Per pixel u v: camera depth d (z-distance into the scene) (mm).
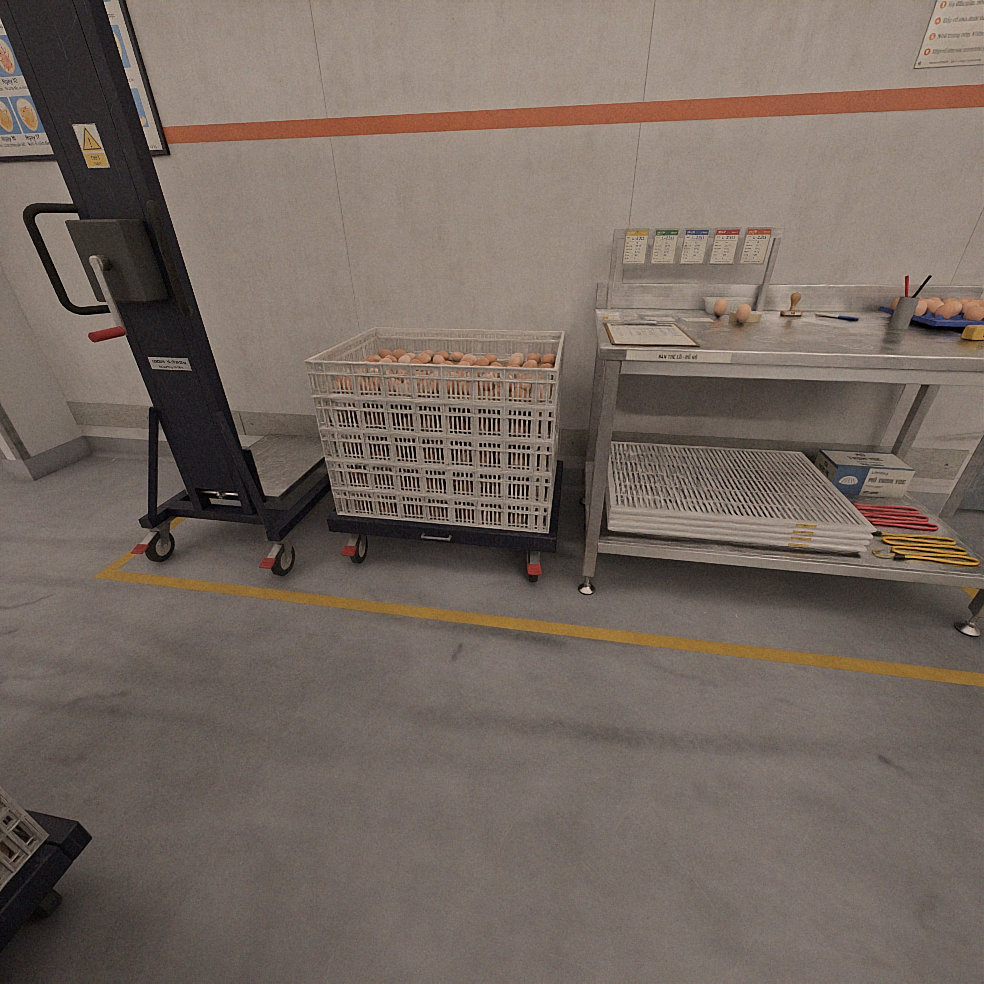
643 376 1983
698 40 1450
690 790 1074
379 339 1940
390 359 1778
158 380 1544
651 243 1739
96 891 921
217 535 1995
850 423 1934
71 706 1282
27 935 864
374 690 1316
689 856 962
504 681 1338
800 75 1449
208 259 2055
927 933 854
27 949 848
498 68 1565
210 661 1411
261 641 1478
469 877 935
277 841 993
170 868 953
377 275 1965
